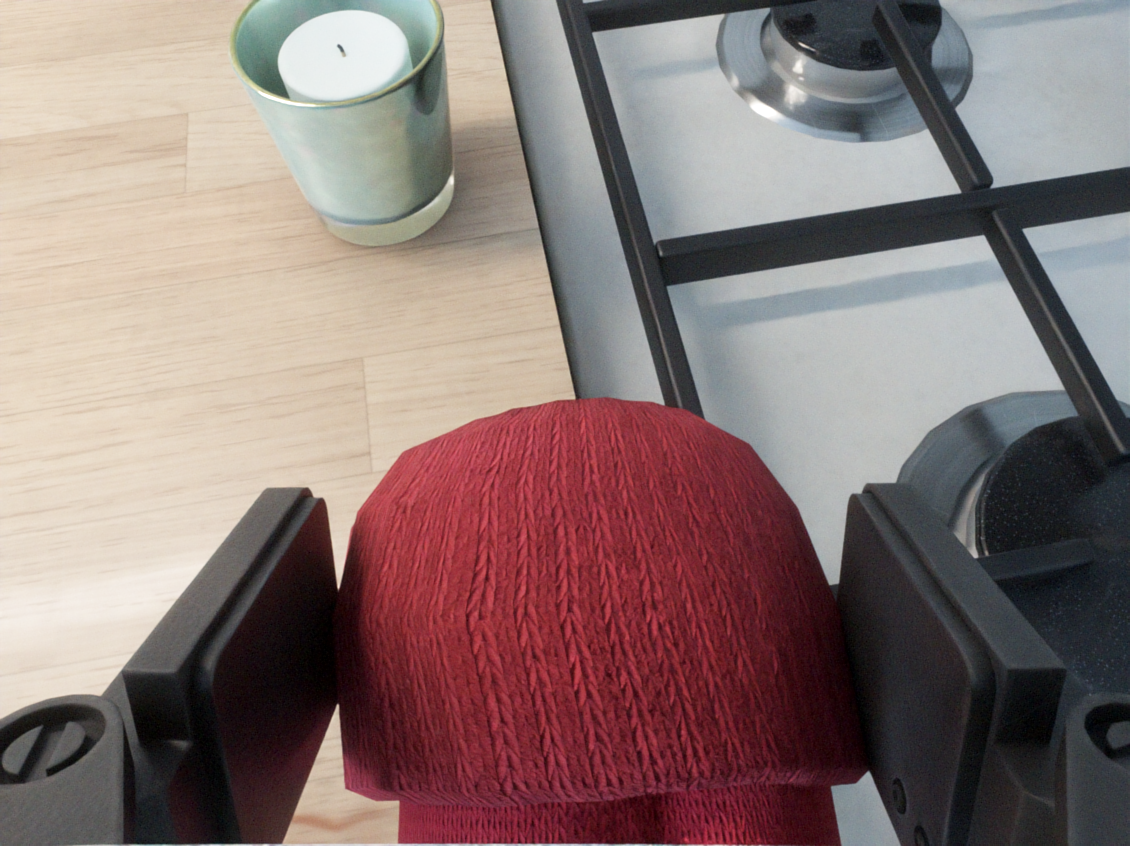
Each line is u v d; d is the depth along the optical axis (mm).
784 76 396
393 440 265
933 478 296
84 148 326
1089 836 60
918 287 338
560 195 365
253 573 92
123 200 314
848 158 371
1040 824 70
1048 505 268
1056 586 256
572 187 367
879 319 332
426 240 302
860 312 333
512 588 96
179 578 246
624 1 359
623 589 96
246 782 85
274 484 259
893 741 95
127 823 64
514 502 99
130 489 259
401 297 290
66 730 72
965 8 415
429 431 266
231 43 250
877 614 100
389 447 264
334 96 250
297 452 264
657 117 385
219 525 253
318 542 109
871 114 378
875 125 375
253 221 307
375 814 216
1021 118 380
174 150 325
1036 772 72
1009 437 303
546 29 414
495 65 343
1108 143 372
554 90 395
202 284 295
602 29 365
